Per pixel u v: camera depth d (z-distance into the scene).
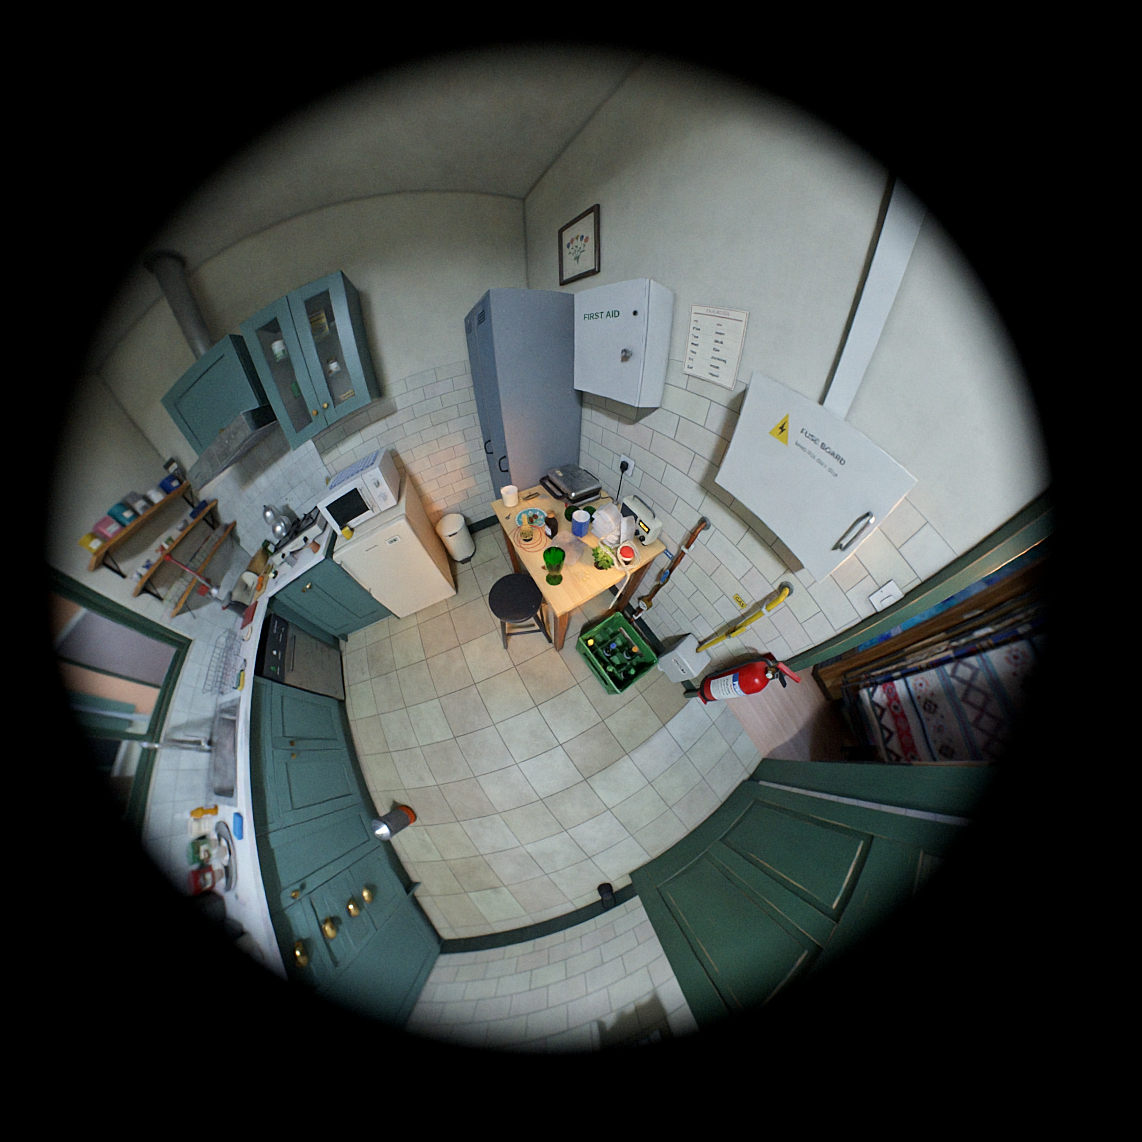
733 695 0.506
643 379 0.500
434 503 1.583
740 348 0.243
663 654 0.972
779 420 0.220
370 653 1.194
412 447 1.187
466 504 1.762
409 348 0.711
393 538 0.952
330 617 0.986
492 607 1.051
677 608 0.960
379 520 0.933
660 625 1.141
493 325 0.517
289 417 0.372
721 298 0.176
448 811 0.504
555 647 1.293
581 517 0.950
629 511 0.896
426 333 0.694
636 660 1.215
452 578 1.639
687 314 0.294
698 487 0.635
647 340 0.393
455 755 0.809
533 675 1.203
